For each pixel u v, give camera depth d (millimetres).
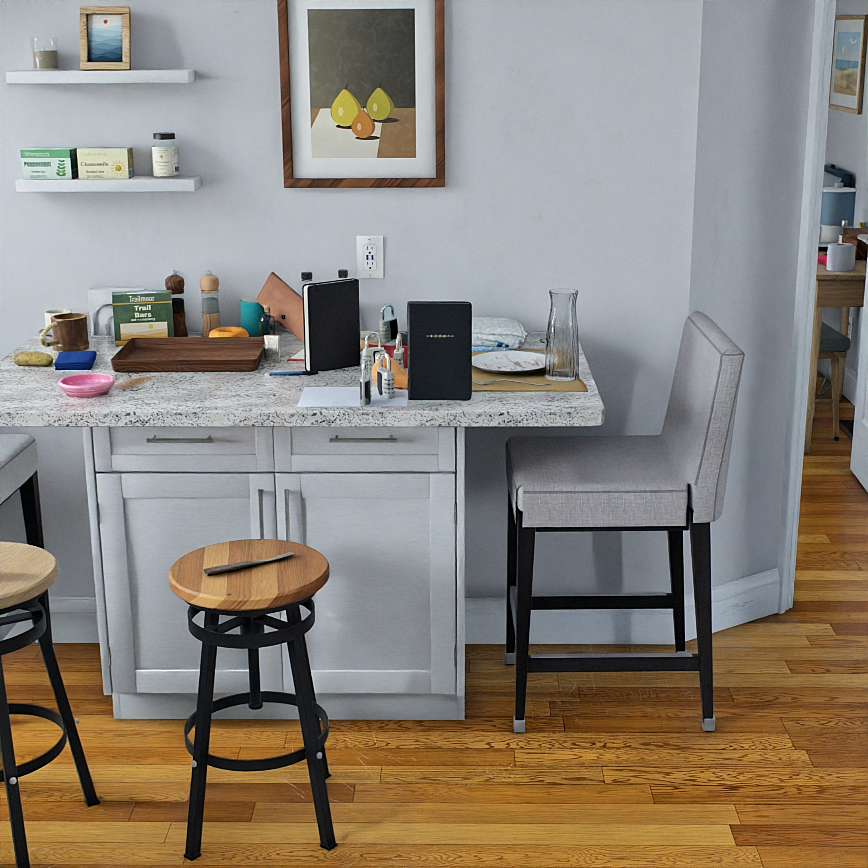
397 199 3639
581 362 3375
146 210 3659
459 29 3516
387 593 3377
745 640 3991
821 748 3395
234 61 3548
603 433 3807
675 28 3506
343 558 3354
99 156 3542
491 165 3610
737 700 3638
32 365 3367
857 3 6428
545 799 3178
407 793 3207
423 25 3504
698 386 3355
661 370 3755
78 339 3510
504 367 3296
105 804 3169
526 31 3515
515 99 3562
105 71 3471
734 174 3683
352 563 3357
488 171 3614
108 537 3342
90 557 3937
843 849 2979
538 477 3342
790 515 4087
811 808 3136
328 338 3287
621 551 3903
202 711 2908
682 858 2951
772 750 3387
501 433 3813
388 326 3582
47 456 3855
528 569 3345
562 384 3158
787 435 4028
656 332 3726
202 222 3665
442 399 3041
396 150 3592
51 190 3557
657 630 3951
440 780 3261
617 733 3472
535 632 3960
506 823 3084
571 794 3198
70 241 3685
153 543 3351
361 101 3559
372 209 3647
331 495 3302
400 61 3529
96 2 3514
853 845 2994
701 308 3731
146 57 3549
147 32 3532
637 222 3644
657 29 3508
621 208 3635
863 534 4812
